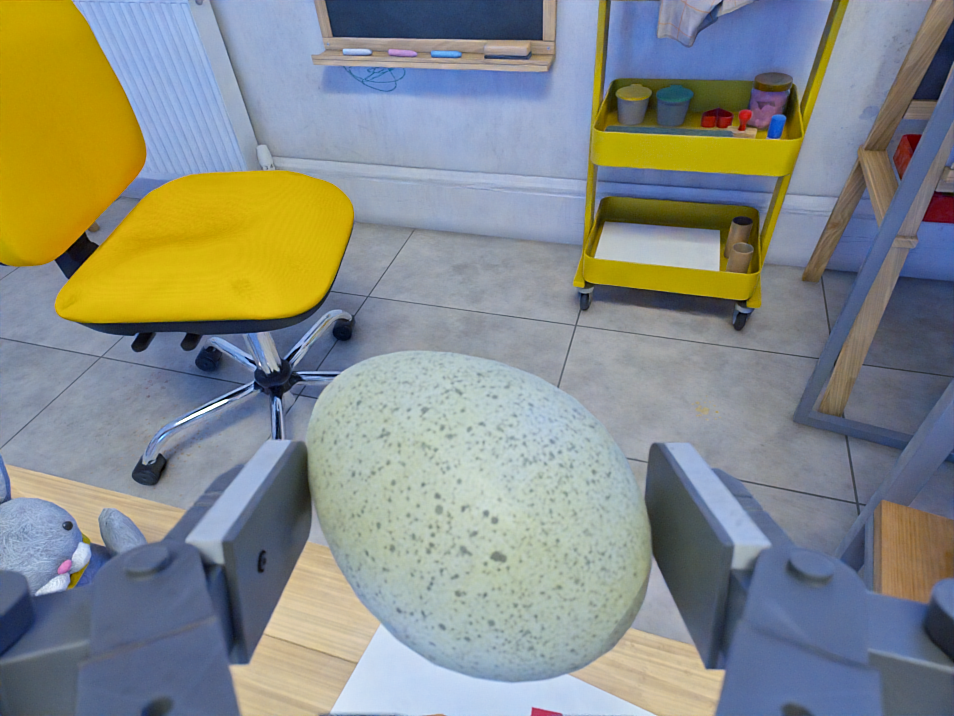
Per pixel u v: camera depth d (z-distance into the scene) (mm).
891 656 71
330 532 112
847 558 684
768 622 69
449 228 1933
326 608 593
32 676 72
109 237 1083
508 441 101
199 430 1392
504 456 99
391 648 560
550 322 1577
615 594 101
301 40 1680
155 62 1734
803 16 1308
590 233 1522
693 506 96
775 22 1329
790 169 1182
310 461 120
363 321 1639
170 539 92
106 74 1050
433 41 1553
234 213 1083
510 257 1809
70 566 468
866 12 1273
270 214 1063
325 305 1704
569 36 1468
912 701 72
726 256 1519
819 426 1259
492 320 1601
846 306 1065
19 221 865
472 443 101
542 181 1736
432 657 106
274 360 1269
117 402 1480
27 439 1413
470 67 1495
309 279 978
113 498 710
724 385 1372
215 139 1855
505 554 95
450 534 96
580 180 1706
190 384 1507
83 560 479
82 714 51
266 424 1390
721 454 1235
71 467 1341
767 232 1395
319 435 118
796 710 52
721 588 87
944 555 561
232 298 911
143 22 1663
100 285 933
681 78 1457
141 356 1600
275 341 1605
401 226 1986
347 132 1832
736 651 58
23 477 743
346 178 1923
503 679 106
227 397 1277
